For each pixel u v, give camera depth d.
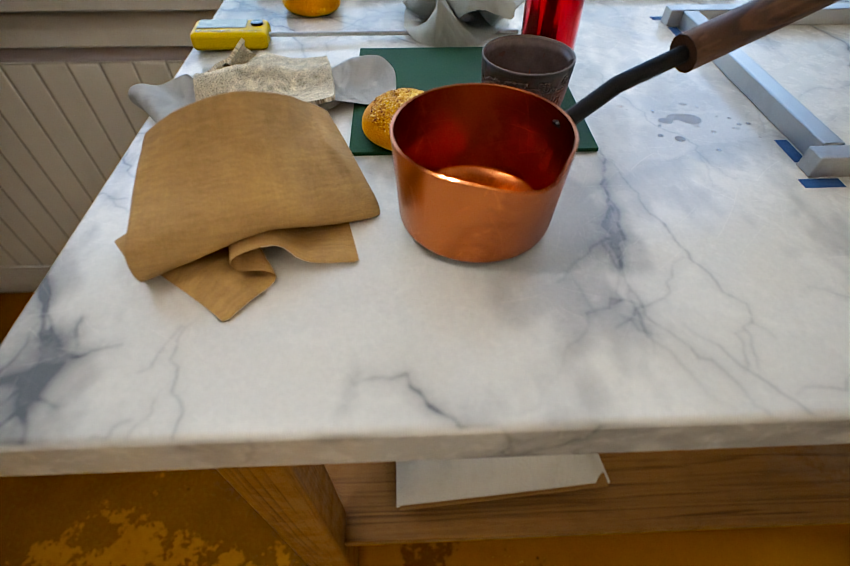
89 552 0.954
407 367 0.270
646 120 0.447
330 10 0.603
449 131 0.357
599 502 0.808
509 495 0.765
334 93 0.443
